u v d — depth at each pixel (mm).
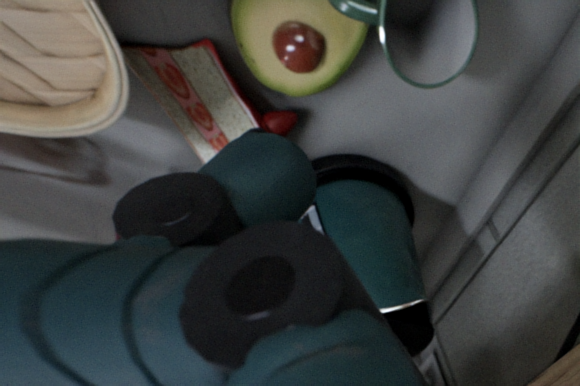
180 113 374
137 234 122
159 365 68
